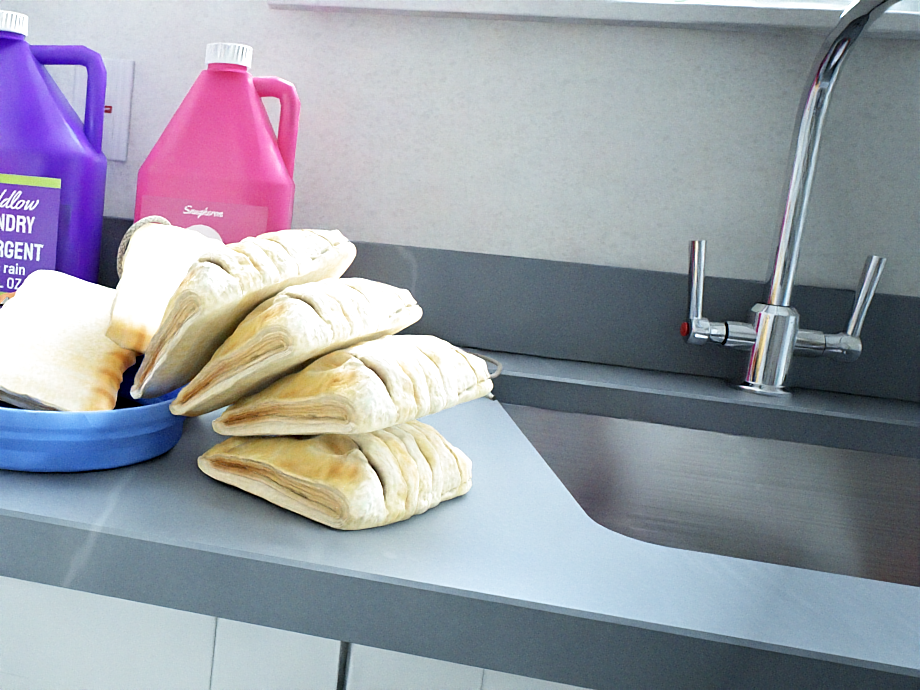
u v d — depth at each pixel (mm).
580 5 826
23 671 399
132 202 974
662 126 850
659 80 846
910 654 313
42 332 528
